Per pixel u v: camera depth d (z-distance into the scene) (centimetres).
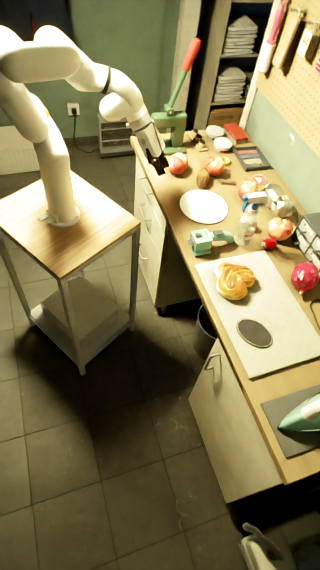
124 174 289.9
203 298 120.7
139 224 137.8
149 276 204.2
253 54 258.9
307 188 148.8
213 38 252.0
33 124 99.8
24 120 97.9
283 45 135.0
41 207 136.1
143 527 155.0
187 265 128.9
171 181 153.6
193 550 152.2
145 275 213.7
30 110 97.2
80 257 124.4
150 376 194.4
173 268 182.2
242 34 245.4
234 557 152.4
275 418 98.9
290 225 134.6
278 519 162.2
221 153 169.5
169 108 149.4
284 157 158.7
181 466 170.5
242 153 170.3
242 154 170.4
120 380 191.3
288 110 147.5
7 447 167.0
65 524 152.6
